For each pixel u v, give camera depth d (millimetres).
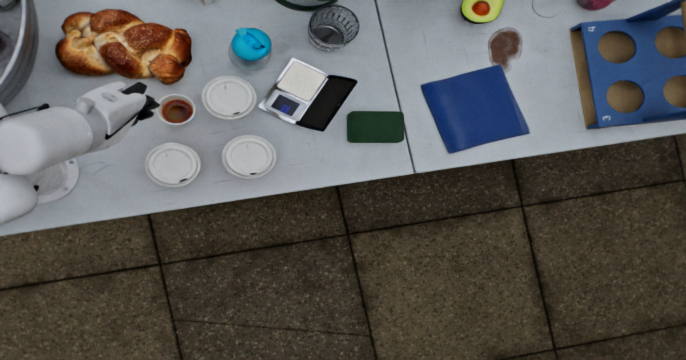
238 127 1357
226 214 2081
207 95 1250
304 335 2102
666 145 2282
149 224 2050
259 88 1365
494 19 1391
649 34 1425
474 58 1427
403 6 1410
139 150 1330
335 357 2112
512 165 2213
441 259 2166
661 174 2276
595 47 1408
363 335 2130
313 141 1376
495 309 2185
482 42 1430
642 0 1482
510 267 2196
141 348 2034
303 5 1350
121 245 2036
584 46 1409
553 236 2219
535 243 2210
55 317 2004
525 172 2213
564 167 2231
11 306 1989
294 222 2108
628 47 1468
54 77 1312
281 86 1361
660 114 1423
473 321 2174
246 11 1366
